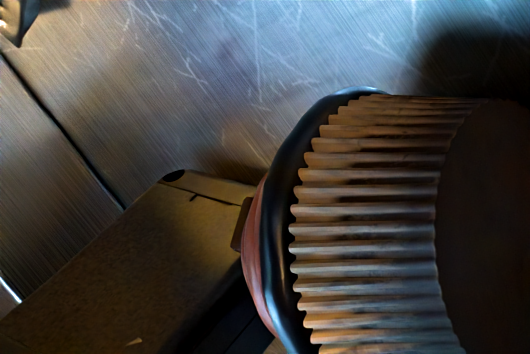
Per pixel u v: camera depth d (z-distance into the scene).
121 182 0.352
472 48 0.213
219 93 0.281
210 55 0.272
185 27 0.272
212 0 0.257
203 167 0.311
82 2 0.295
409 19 0.219
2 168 0.339
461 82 0.221
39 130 0.348
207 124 0.295
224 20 0.259
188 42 0.275
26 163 0.344
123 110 0.320
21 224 0.340
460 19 0.210
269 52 0.256
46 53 0.327
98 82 0.318
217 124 0.291
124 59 0.300
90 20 0.299
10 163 0.341
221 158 0.302
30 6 0.302
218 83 0.278
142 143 0.325
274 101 0.268
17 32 0.305
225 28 0.261
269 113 0.272
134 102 0.312
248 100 0.275
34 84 0.346
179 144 0.312
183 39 0.276
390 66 0.232
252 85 0.269
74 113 0.341
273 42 0.253
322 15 0.235
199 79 0.283
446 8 0.211
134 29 0.287
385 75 0.235
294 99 0.262
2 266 0.335
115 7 0.286
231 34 0.261
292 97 0.262
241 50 0.263
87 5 0.294
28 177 0.344
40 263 0.342
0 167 0.339
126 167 0.342
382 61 0.233
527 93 0.212
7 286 0.335
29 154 0.345
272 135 0.278
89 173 0.356
